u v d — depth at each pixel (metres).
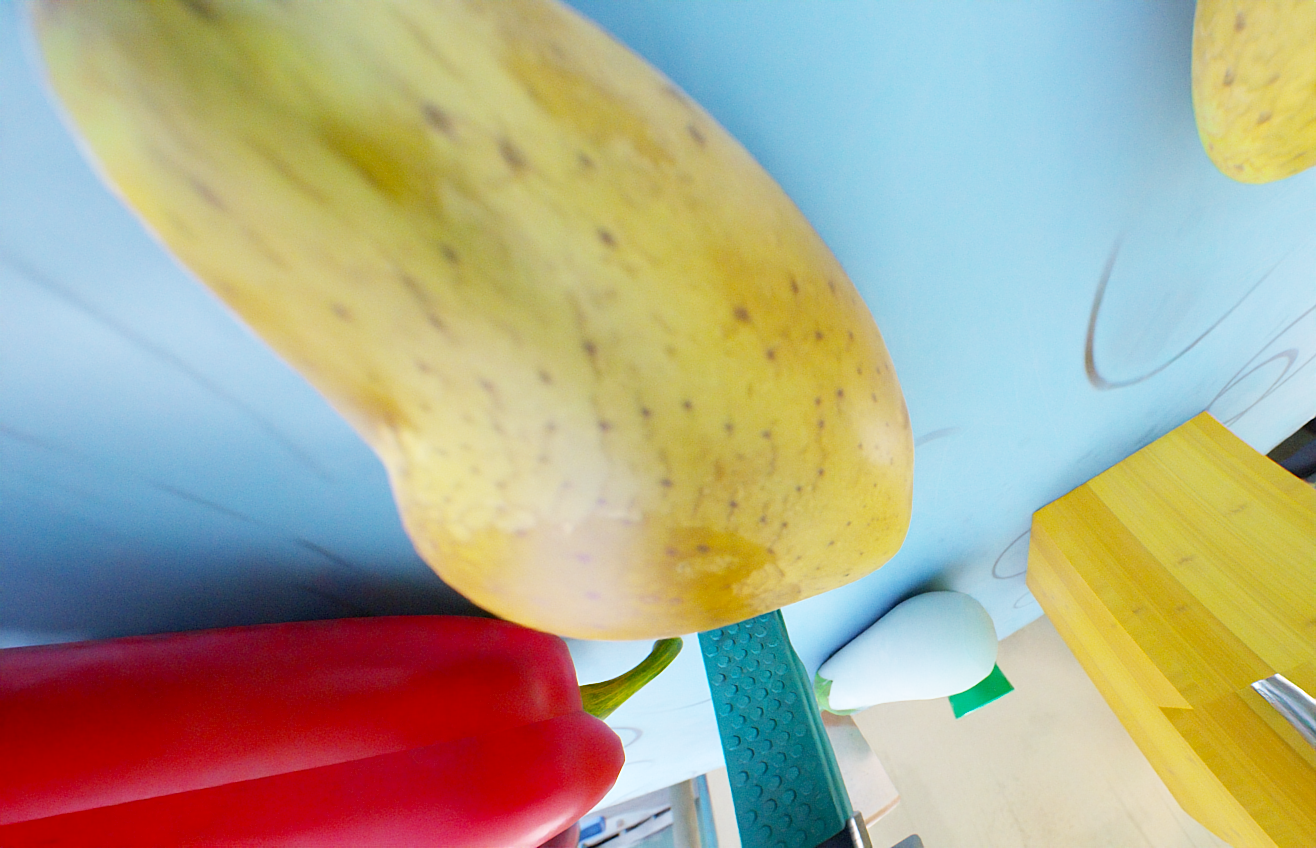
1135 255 0.104
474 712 0.084
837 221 0.070
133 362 0.060
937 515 0.169
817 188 0.066
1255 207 0.112
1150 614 0.178
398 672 0.080
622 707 0.196
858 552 0.069
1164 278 0.116
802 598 0.077
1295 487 0.178
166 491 0.071
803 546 0.058
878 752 1.030
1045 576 0.263
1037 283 0.097
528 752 0.087
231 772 0.070
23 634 0.083
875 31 0.058
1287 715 0.162
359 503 0.079
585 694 0.116
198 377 0.062
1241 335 0.160
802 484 0.051
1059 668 1.270
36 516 0.070
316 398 0.066
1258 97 0.058
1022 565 0.293
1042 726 1.146
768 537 0.052
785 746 0.078
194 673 0.070
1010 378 0.119
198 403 0.064
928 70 0.062
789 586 0.066
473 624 0.092
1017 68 0.067
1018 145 0.074
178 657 0.071
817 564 0.064
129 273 0.055
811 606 0.191
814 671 0.287
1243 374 0.189
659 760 0.306
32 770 0.064
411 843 0.076
